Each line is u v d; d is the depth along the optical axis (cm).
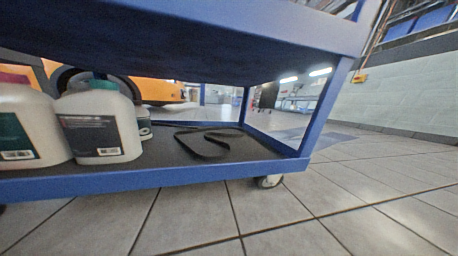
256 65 24.1
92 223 20.8
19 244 17.4
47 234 18.8
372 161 53.8
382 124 127.9
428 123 102.1
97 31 14.8
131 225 20.9
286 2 12.9
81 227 20.1
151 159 25.6
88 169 20.9
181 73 36.0
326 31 15.1
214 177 20.6
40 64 39.4
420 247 20.3
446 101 94.8
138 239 18.9
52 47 21.2
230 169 20.7
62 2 10.4
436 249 20.1
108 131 20.3
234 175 21.5
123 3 10.2
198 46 17.2
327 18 14.5
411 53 111.7
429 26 113.2
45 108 19.4
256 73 30.4
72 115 18.2
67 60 29.3
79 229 19.8
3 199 14.2
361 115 145.0
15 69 108.7
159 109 231.6
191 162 25.4
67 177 14.9
